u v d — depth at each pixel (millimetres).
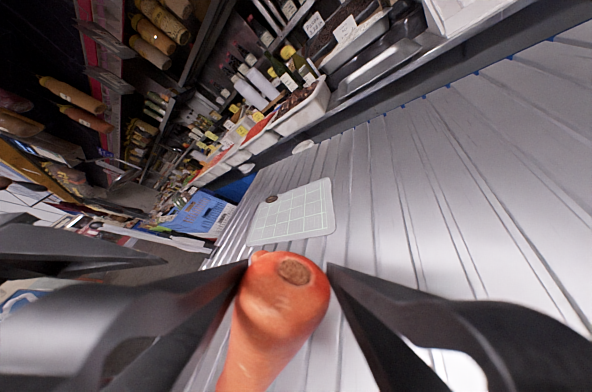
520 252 158
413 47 478
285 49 1090
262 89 1153
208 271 67
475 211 200
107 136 1996
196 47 1284
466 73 534
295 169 630
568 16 401
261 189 697
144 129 2006
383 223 263
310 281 78
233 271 76
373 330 57
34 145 1422
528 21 419
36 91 1412
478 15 395
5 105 967
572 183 166
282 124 752
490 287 155
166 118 1636
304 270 84
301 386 196
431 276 186
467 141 265
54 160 1648
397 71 510
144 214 4697
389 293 50
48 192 3014
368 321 61
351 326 64
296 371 206
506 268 157
